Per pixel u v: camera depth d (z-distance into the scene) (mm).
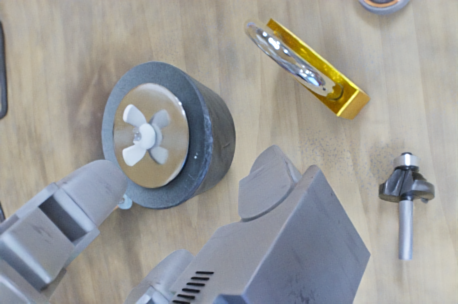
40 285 97
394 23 174
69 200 127
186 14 233
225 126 210
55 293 355
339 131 195
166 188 208
